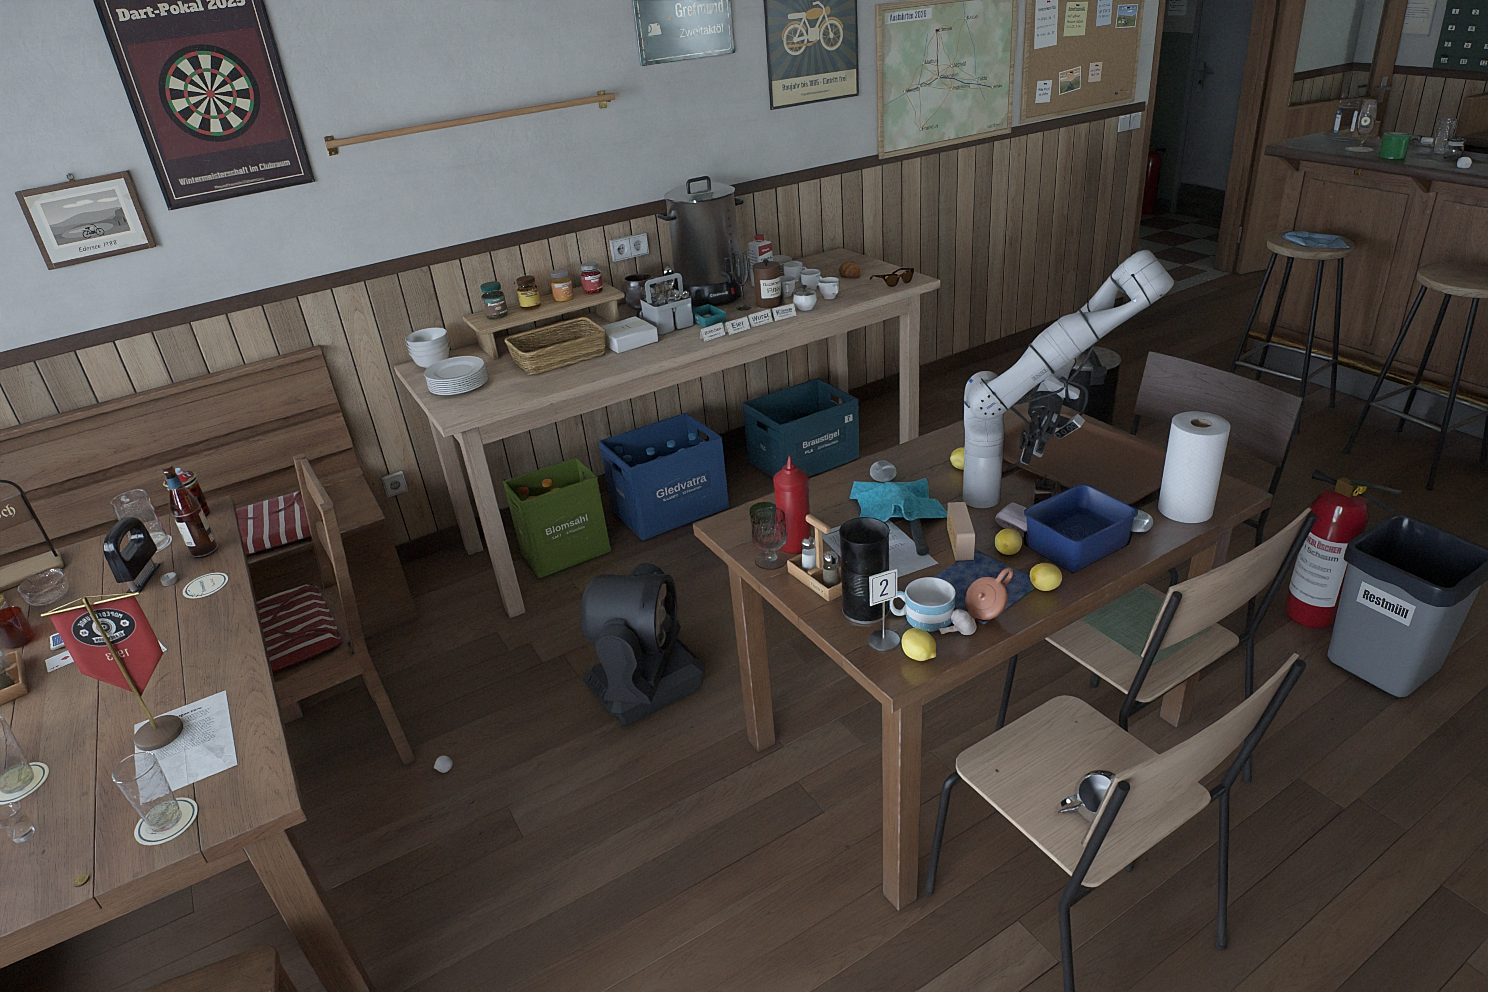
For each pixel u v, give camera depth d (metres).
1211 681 2.728
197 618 2.127
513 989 2.068
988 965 2.028
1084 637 2.261
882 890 2.218
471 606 3.368
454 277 3.310
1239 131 5.460
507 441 3.679
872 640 1.863
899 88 3.955
